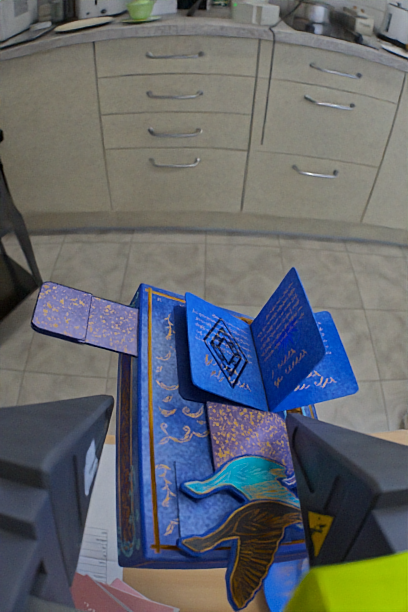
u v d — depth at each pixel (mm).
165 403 105
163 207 1449
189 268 1494
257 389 124
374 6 1082
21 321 1318
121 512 92
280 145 1217
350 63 929
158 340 120
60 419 74
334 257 1568
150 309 128
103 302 122
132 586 263
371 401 1183
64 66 944
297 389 124
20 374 1191
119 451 106
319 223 1580
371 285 1486
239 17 892
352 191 1355
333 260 1557
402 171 1250
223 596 262
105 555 280
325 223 1578
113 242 1568
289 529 93
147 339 118
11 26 936
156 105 1097
